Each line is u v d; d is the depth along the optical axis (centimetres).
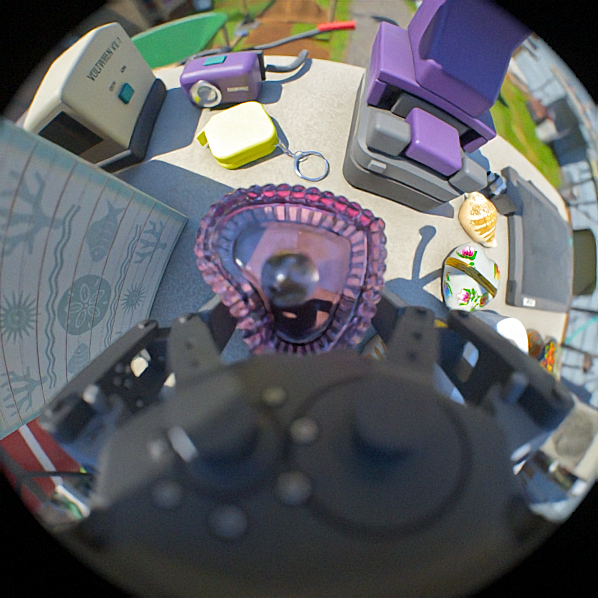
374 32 72.1
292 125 11.9
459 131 6.8
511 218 12.6
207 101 10.3
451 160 6.6
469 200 11.7
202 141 11.0
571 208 87.0
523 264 12.5
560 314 15.2
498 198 11.8
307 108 11.8
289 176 12.3
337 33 71.9
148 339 5.9
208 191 12.1
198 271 12.6
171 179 11.9
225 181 12.1
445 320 6.9
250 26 66.4
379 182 10.7
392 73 5.1
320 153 12.3
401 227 12.9
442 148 6.5
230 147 10.2
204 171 12.0
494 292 10.5
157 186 11.8
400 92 6.2
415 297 13.4
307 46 73.6
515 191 10.6
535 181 13.2
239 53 7.4
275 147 11.7
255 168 12.2
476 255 10.1
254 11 62.9
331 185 12.5
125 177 11.5
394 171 9.0
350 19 68.5
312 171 12.4
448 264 11.7
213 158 11.9
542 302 13.1
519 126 83.3
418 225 13.0
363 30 71.8
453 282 11.3
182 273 12.5
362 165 9.5
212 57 7.2
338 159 12.3
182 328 6.2
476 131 6.1
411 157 7.6
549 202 12.3
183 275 12.6
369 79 6.9
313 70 11.4
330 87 11.7
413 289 13.3
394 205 12.8
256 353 5.3
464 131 6.6
